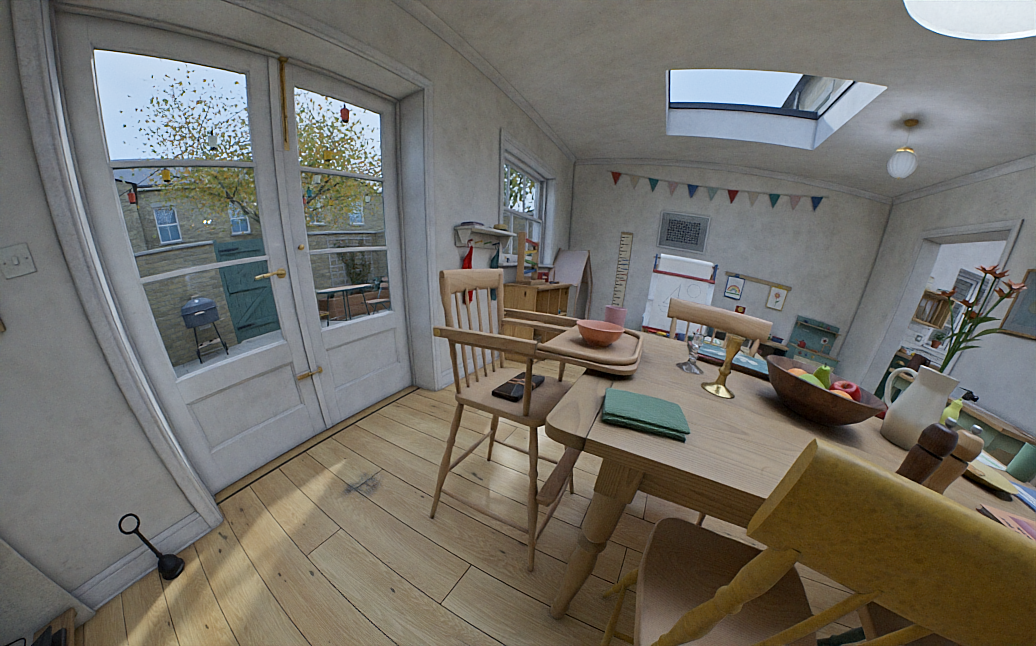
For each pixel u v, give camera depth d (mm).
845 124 835
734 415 439
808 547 120
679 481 323
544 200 3018
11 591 315
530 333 2635
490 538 1092
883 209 1356
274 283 1175
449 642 745
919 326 1526
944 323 1235
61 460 480
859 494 90
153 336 786
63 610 453
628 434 382
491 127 1687
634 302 3723
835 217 1738
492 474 1421
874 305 1697
